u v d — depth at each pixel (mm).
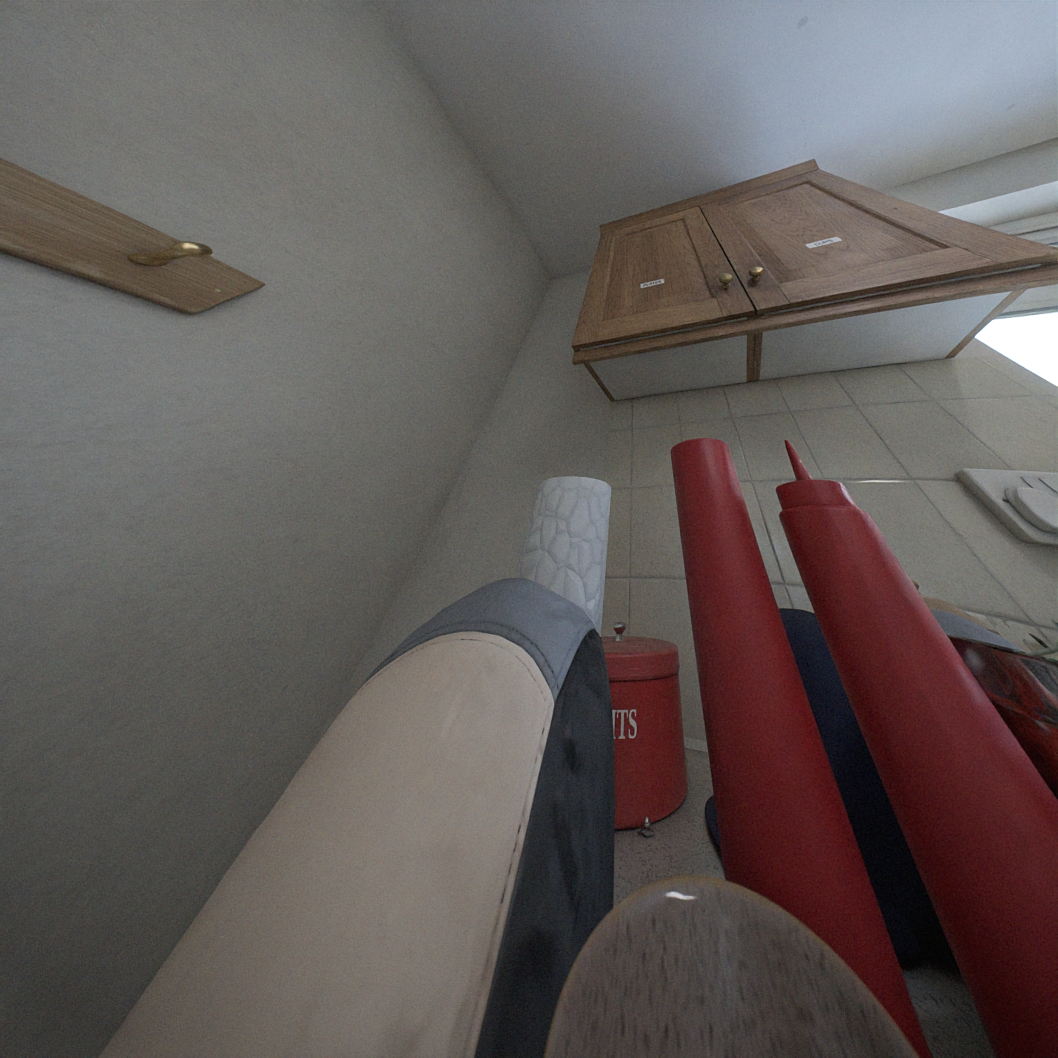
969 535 467
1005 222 1109
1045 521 430
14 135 435
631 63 1002
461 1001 112
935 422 577
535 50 986
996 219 1100
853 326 585
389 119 869
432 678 155
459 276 975
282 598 516
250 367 515
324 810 134
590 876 138
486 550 651
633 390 793
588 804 146
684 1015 100
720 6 916
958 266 493
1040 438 532
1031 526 444
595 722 162
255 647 495
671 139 1160
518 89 1058
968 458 529
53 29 481
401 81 950
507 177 1277
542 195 1332
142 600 431
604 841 148
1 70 445
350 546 589
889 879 246
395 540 656
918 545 468
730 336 562
